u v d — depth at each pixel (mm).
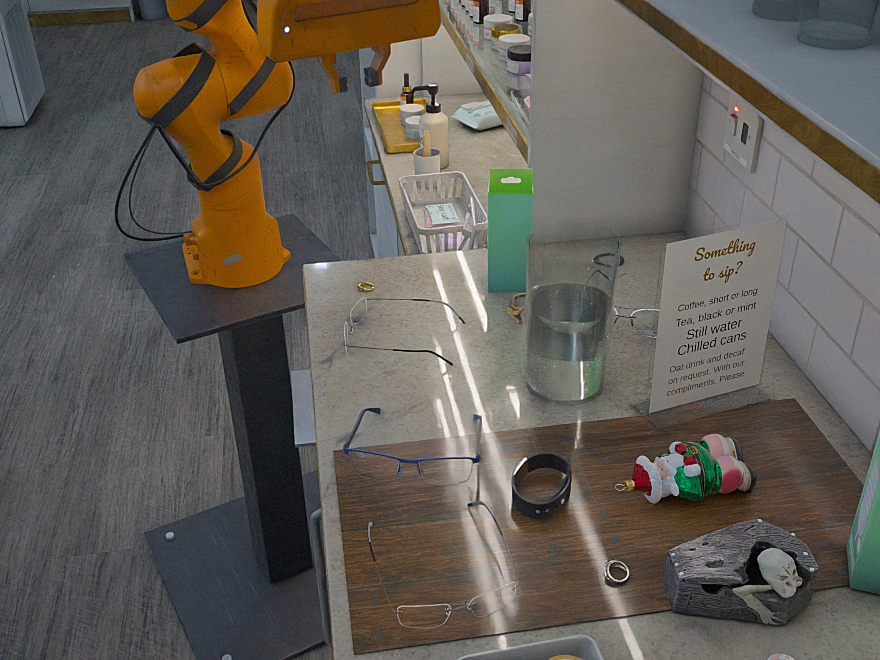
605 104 1366
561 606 865
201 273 1703
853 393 1062
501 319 1284
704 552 852
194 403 2648
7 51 4301
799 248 1148
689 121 1401
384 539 939
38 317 3046
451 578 896
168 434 2535
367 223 3579
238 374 1780
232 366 1798
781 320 1210
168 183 3918
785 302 1195
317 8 987
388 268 1408
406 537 941
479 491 996
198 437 2522
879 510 824
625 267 1400
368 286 1364
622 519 958
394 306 1316
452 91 2505
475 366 1192
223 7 1453
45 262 3357
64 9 5918
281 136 4342
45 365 2817
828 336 1102
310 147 4225
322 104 4696
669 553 859
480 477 1014
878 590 869
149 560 2154
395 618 857
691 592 841
